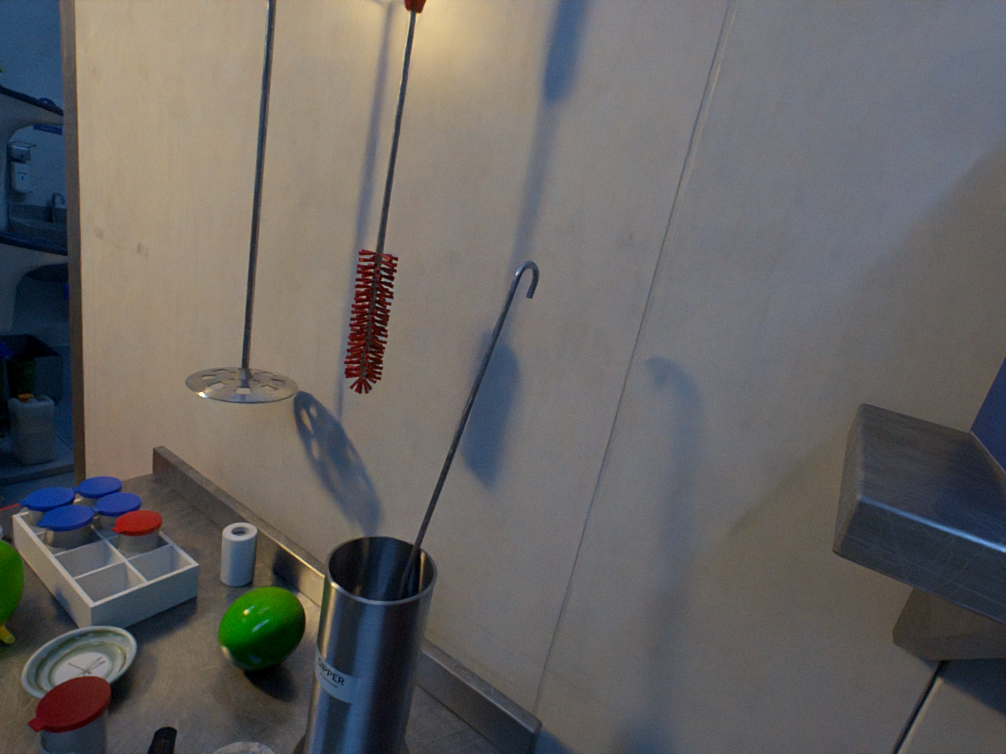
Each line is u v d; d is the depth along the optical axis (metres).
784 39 0.426
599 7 0.502
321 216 0.749
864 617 0.447
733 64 0.448
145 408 1.124
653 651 0.557
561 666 0.624
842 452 0.441
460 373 0.649
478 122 0.590
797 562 0.470
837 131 0.415
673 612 0.540
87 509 0.715
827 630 0.464
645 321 0.519
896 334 0.411
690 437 0.508
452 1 0.588
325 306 0.768
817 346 0.441
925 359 0.403
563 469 0.588
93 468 1.324
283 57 0.750
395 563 0.522
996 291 0.377
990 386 0.385
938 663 0.425
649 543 0.544
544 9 0.532
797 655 0.480
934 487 0.252
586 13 0.509
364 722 0.464
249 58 0.791
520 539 0.632
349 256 0.728
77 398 1.315
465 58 0.589
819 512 0.456
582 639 0.603
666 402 0.516
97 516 0.756
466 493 0.669
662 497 0.531
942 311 0.394
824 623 0.465
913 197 0.395
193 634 0.659
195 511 0.895
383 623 0.435
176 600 0.694
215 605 0.710
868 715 0.455
